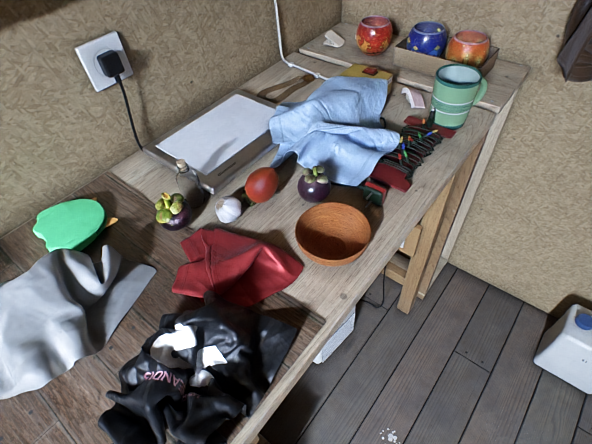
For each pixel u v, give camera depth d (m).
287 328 0.514
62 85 0.676
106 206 0.738
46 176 0.724
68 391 0.506
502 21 0.958
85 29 0.665
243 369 0.484
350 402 1.310
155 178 0.786
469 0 0.976
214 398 0.435
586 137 1.000
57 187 0.750
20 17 0.586
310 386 1.354
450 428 1.237
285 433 1.261
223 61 0.938
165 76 0.830
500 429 1.226
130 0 0.702
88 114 0.734
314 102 0.803
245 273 0.601
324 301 0.571
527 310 1.488
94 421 0.479
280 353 0.500
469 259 1.554
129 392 0.464
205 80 0.920
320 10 1.143
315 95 0.839
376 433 1.242
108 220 0.707
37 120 0.669
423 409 1.280
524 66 0.981
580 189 1.094
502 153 1.177
